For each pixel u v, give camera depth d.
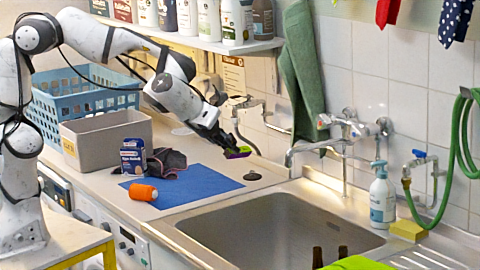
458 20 1.946
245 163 2.891
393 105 2.310
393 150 2.349
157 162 2.847
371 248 2.297
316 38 2.544
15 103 2.372
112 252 2.555
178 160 2.945
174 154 2.988
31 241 2.474
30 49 2.275
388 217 2.278
